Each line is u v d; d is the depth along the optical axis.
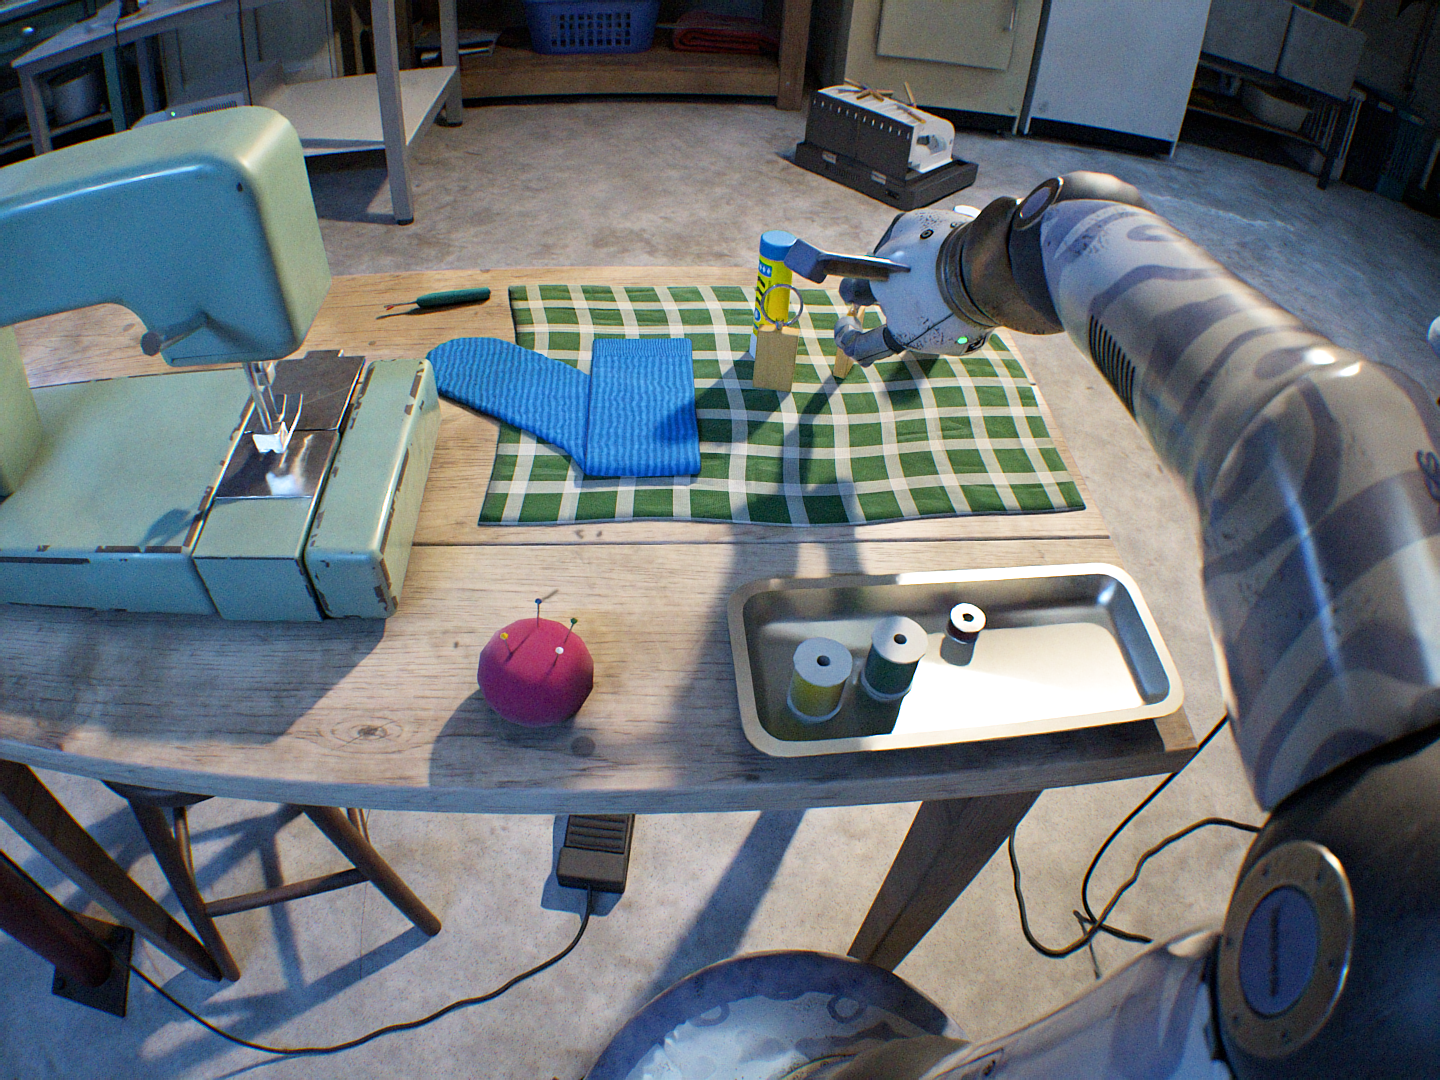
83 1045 0.823
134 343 0.681
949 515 0.576
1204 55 2.935
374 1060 0.923
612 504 0.566
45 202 0.320
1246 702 0.160
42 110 1.881
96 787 1.129
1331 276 2.641
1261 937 0.125
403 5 2.678
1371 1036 0.092
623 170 2.648
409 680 0.467
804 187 2.620
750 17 3.238
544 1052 0.962
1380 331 2.405
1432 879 0.095
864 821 1.217
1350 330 2.367
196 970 0.918
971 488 0.594
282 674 0.462
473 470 0.584
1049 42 2.803
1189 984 0.148
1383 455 0.148
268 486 0.475
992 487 0.596
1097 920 1.095
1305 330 0.198
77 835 0.685
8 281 0.343
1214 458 0.193
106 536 0.441
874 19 2.733
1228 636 0.172
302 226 0.399
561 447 0.598
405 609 0.500
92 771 0.416
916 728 0.459
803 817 1.219
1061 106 2.991
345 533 0.455
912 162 2.536
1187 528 1.667
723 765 0.443
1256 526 0.167
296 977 0.986
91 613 0.476
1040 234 0.349
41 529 0.440
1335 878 0.111
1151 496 1.728
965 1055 0.281
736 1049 0.549
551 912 1.099
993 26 2.715
